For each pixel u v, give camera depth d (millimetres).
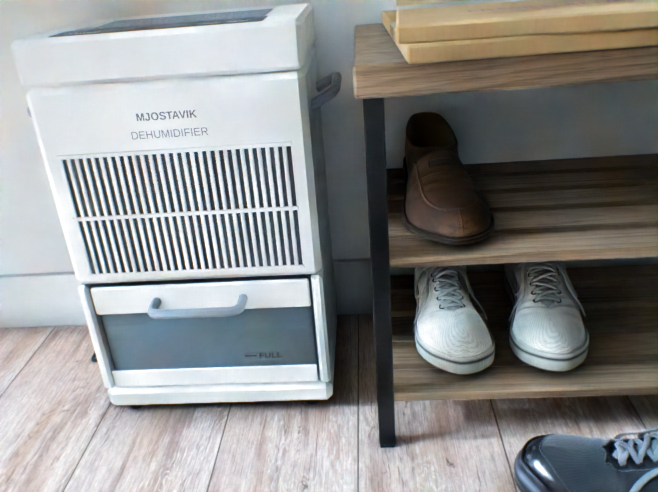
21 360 1036
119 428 866
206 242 762
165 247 769
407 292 988
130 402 878
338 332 1038
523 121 940
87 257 780
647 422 799
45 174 1016
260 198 735
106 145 717
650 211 741
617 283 962
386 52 637
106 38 667
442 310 824
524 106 930
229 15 776
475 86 587
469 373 764
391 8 881
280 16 693
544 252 670
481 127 947
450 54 561
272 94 682
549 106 928
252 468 780
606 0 615
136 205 745
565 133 944
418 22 572
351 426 834
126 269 784
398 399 764
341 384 915
